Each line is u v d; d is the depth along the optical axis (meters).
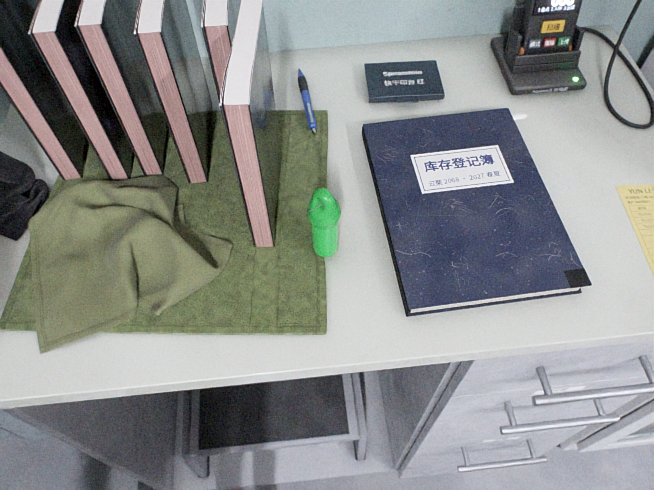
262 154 0.496
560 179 0.642
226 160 0.665
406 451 1.088
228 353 0.530
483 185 0.615
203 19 0.478
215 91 0.741
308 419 1.131
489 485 1.298
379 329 0.541
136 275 0.573
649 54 0.821
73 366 0.526
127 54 0.550
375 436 1.303
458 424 0.840
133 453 1.007
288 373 0.523
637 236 0.594
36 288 0.569
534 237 0.575
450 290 0.542
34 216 0.610
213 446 1.106
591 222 0.606
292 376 0.532
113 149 0.603
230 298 0.559
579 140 0.675
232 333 0.538
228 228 0.608
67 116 0.633
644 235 0.595
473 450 1.045
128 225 0.590
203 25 0.476
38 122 0.573
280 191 0.636
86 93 0.534
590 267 0.574
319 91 0.736
